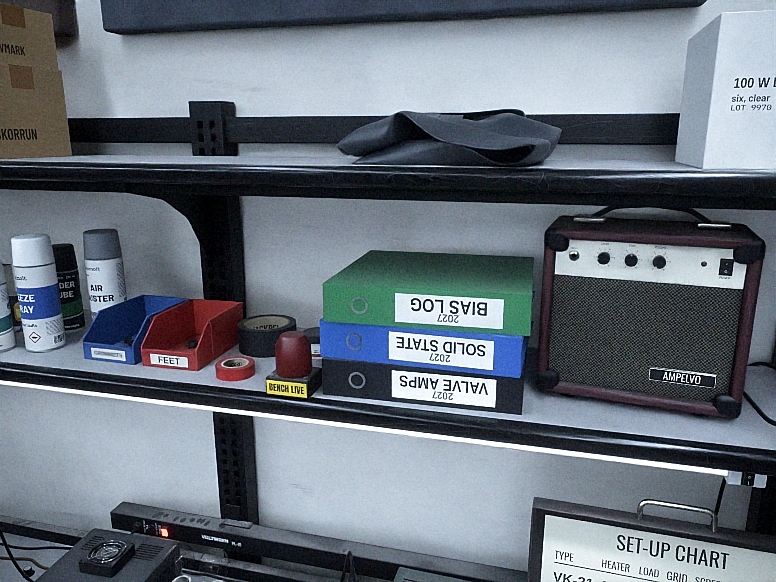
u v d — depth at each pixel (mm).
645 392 858
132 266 1379
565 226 858
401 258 1044
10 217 1435
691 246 785
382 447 1323
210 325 1035
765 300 1059
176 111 1262
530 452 1238
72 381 993
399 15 1053
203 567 1421
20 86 1075
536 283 1154
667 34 1003
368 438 1327
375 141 839
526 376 984
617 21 1017
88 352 1054
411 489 1329
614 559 929
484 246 1163
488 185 779
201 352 1012
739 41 709
